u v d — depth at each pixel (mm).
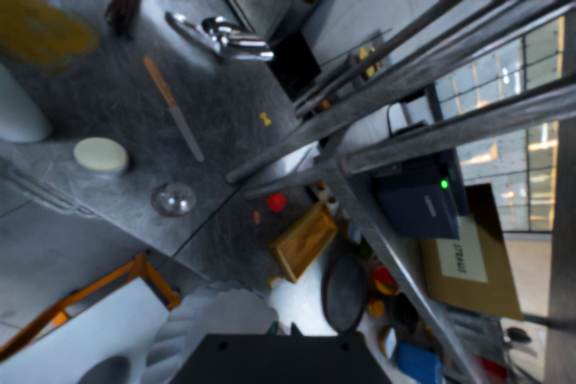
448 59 129
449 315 572
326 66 2032
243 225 499
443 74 139
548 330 995
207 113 476
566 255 551
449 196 280
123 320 418
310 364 100
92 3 350
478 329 519
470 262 398
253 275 496
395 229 358
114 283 854
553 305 799
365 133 328
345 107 190
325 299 679
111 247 865
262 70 641
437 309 501
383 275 934
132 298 434
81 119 316
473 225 398
